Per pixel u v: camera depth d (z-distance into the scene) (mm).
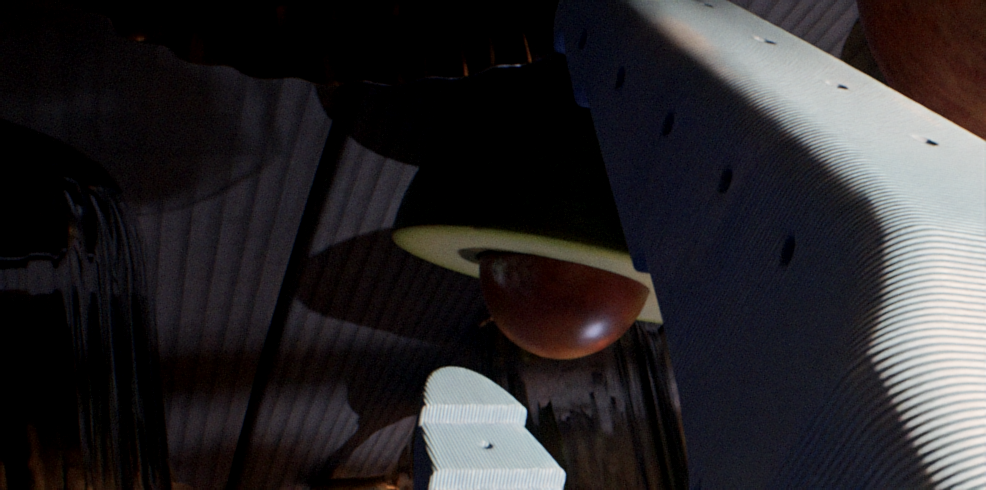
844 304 51
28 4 180
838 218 55
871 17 188
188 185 250
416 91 245
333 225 290
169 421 381
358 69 204
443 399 126
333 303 332
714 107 69
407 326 363
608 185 232
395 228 240
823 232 56
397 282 331
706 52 73
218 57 187
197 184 251
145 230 264
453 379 131
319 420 421
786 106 65
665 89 75
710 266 67
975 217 56
